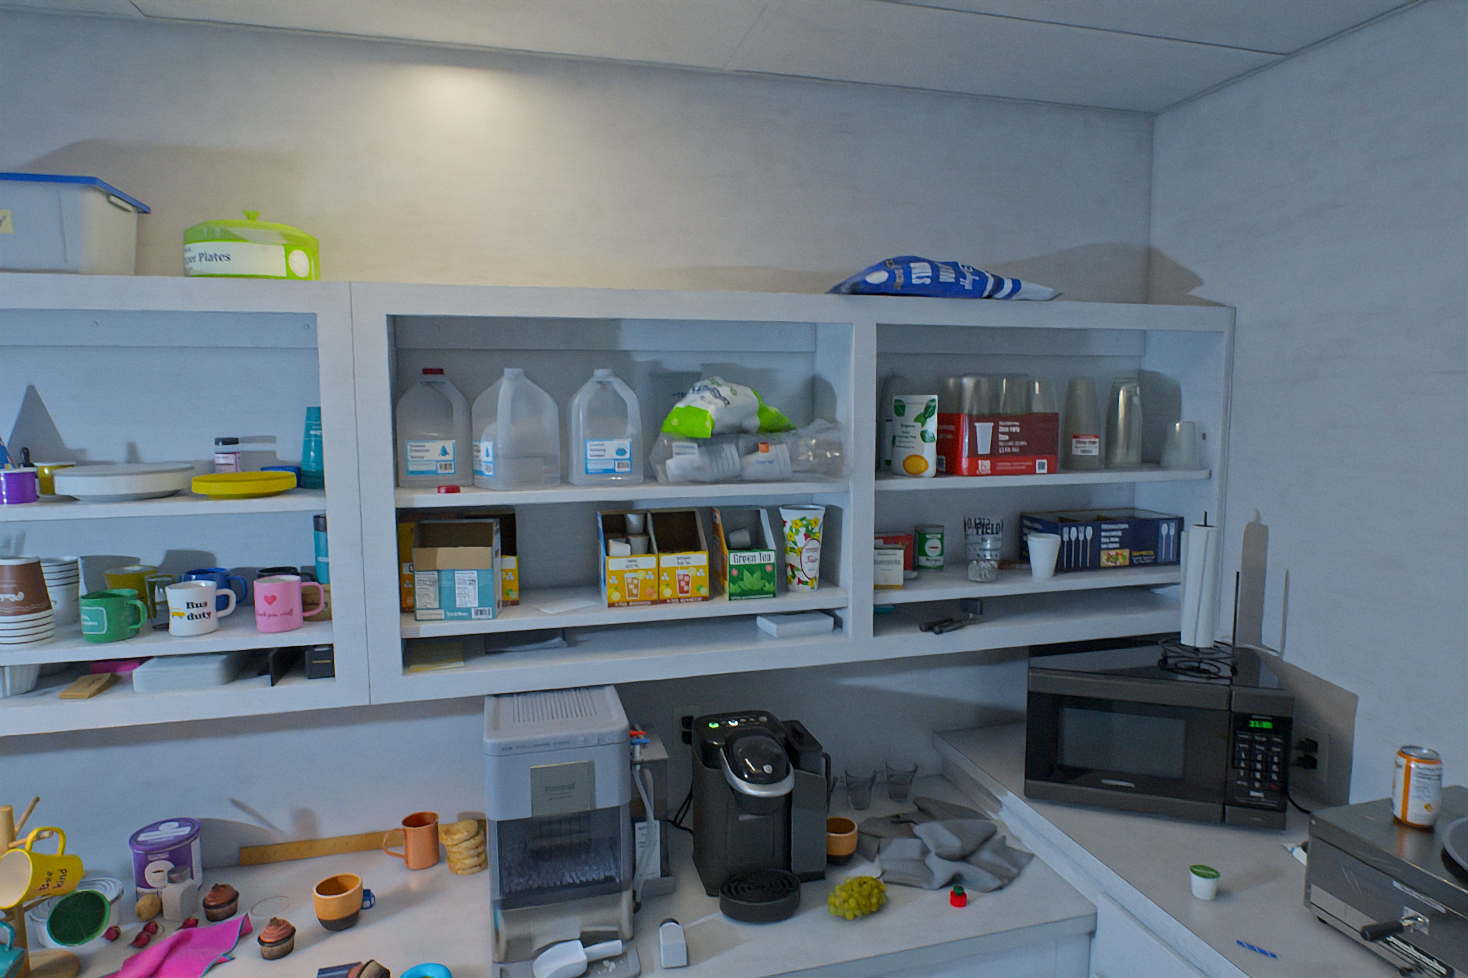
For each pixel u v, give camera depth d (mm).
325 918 1654
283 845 1939
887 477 1998
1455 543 1636
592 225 1994
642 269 2034
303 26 1765
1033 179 2282
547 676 1760
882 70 2030
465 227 1922
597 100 1970
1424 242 1674
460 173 1908
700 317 1772
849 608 1936
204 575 1738
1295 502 1974
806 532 1950
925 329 2212
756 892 1731
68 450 1754
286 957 1599
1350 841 1415
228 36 1764
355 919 1690
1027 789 1930
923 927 1689
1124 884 1628
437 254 1912
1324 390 1894
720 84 2040
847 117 2130
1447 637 1655
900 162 2178
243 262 1577
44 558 1716
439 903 1774
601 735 1569
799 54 1934
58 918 1563
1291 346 1971
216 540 1844
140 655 1578
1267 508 2048
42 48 1681
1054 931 1709
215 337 1789
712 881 1809
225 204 1793
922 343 2214
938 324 1914
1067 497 2396
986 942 1669
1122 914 1654
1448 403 1641
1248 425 2094
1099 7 1695
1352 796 1855
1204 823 1838
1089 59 1961
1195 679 1849
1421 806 1416
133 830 1860
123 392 1771
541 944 1577
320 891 1701
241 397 1830
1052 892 1805
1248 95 2060
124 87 1725
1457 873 1288
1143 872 1651
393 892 1813
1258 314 2055
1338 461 1867
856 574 1920
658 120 2011
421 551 1718
